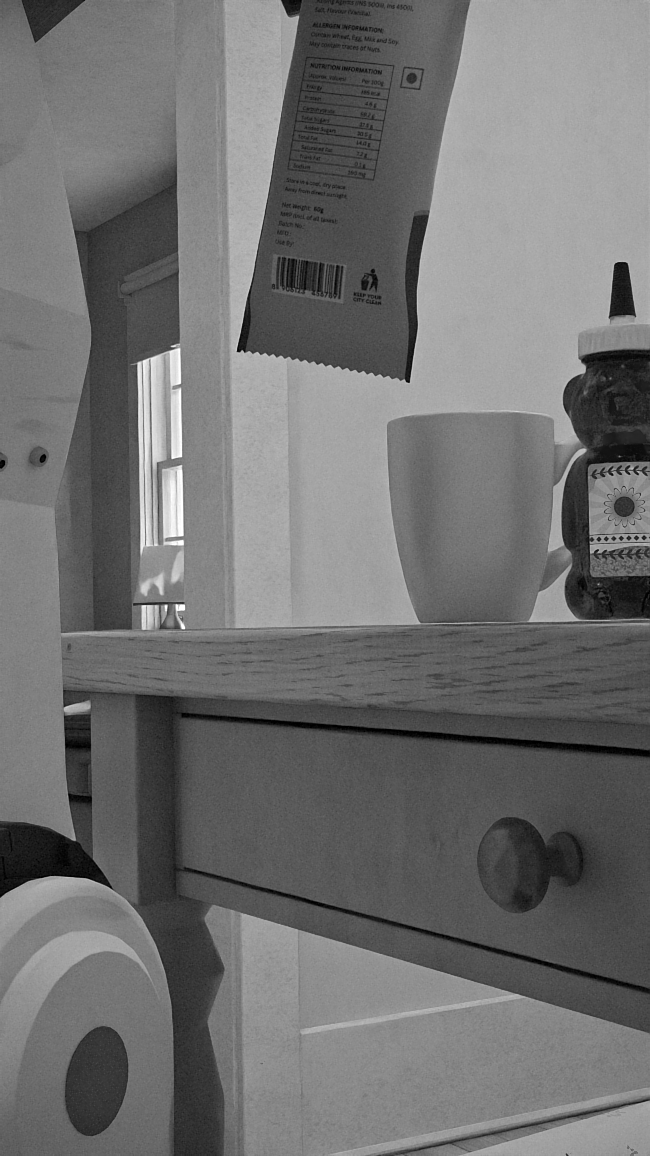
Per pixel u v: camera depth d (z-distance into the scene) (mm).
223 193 2289
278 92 2326
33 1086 444
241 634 745
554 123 2604
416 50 642
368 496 2404
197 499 2350
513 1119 2460
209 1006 917
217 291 2295
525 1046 2493
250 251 2295
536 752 623
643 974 573
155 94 4875
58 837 510
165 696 896
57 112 5026
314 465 2359
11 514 516
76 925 477
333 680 676
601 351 747
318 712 765
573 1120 2500
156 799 891
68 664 920
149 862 888
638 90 2696
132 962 485
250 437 2286
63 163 5575
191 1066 905
